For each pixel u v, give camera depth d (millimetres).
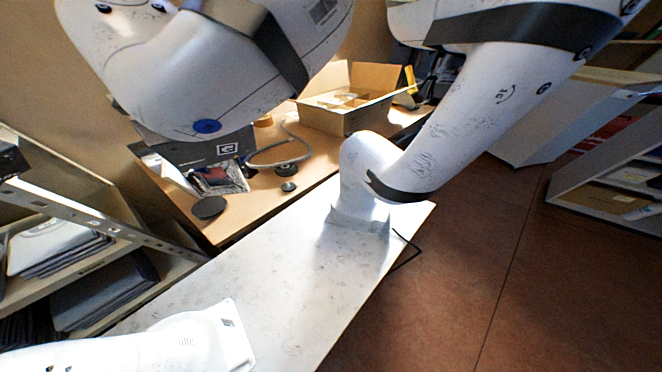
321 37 105
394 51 1315
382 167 216
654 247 1150
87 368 133
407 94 945
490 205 1452
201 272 380
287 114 1020
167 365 189
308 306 327
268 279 365
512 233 1261
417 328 895
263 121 875
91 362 137
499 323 897
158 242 563
